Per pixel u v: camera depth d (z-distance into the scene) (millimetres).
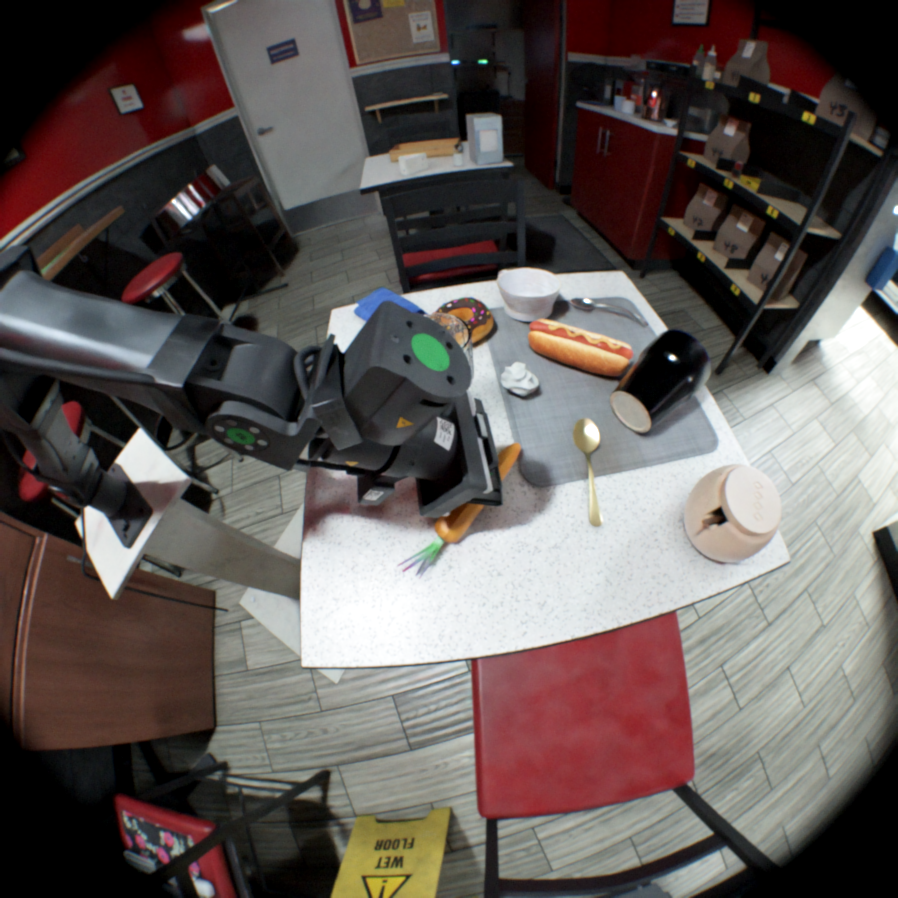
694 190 1350
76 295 126
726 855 412
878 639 631
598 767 391
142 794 379
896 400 1162
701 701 732
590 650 501
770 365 1320
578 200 2101
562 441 408
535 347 463
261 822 611
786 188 787
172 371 143
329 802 671
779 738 590
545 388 453
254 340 183
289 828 609
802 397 1254
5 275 91
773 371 1322
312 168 2142
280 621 983
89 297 131
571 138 2130
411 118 1904
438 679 880
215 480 1315
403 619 320
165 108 1168
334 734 796
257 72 1368
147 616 704
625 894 413
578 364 445
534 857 549
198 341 160
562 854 543
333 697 860
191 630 862
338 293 1948
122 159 967
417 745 775
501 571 338
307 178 2203
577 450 400
